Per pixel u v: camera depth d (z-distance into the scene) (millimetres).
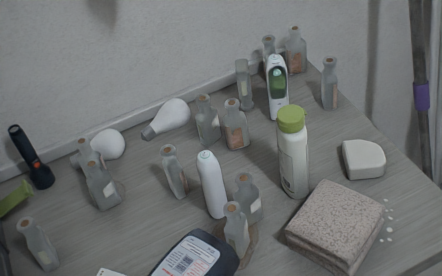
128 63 1014
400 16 1273
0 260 839
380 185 917
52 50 930
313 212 812
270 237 874
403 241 840
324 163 965
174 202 948
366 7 1204
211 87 1122
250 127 1050
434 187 901
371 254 832
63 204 978
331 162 964
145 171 1006
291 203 915
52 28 905
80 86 998
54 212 968
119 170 1017
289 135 817
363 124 1017
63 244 918
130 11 949
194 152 1023
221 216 899
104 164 971
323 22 1174
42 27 897
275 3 1082
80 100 1017
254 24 1091
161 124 1040
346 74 1315
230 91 1129
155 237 903
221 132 1050
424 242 835
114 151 1004
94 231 928
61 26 910
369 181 926
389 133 1561
